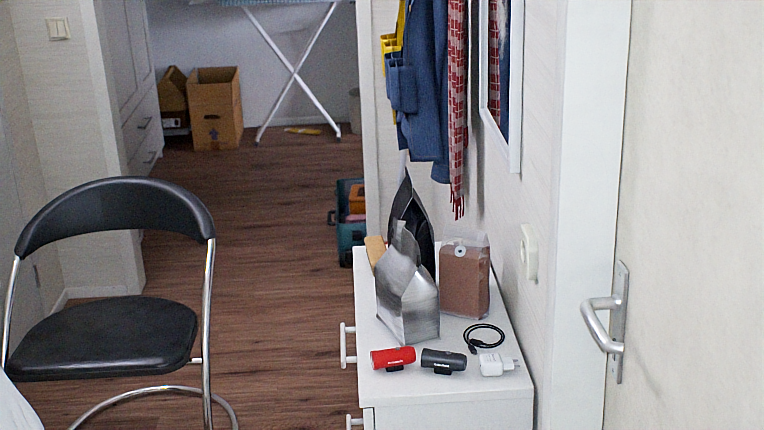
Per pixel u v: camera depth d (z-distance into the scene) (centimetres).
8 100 317.9
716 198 96.4
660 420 118.8
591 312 128.4
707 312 100.7
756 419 89.5
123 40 447.3
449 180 241.7
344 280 374.2
